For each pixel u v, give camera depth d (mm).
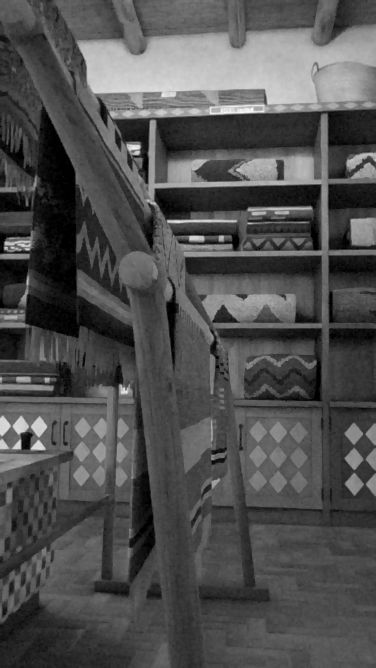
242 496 2019
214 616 1819
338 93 3375
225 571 2285
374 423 3109
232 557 2484
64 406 3299
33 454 1866
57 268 944
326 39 3739
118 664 1490
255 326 3218
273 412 3168
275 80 3813
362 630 1731
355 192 3373
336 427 3124
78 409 3289
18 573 1658
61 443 3282
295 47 3818
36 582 1792
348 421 3128
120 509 3245
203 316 2087
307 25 3796
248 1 3574
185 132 3557
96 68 3959
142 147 3542
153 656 1538
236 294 3342
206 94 3508
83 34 3926
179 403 788
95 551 2547
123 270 655
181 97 3514
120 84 3929
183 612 645
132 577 770
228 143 3704
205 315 2089
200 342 1070
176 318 785
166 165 3783
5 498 1571
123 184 1149
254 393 3283
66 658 1519
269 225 3315
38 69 722
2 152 1114
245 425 3179
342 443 3121
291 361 3251
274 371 3243
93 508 1836
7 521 1584
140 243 692
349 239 3296
